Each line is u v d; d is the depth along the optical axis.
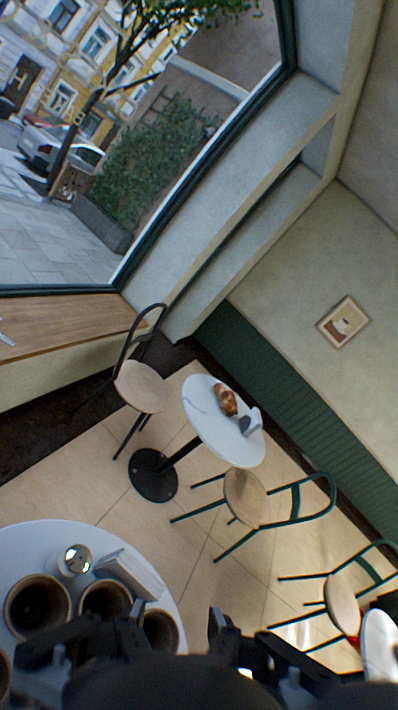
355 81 1.047
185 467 1.922
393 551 3.167
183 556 1.371
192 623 1.090
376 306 2.701
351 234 2.628
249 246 2.649
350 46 0.759
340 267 2.761
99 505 1.291
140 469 1.613
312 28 0.777
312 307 2.985
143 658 0.073
